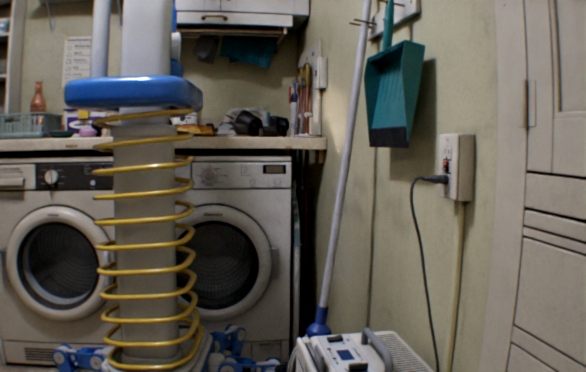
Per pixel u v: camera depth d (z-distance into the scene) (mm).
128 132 1209
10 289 1727
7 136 1673
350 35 1553
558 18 566
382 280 1297
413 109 975
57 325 1777
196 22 2044
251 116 1885
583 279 529
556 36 571
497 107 755
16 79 2136
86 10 2239
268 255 1860
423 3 1008
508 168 699
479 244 819
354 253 1545
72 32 2239
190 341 1503
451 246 921
